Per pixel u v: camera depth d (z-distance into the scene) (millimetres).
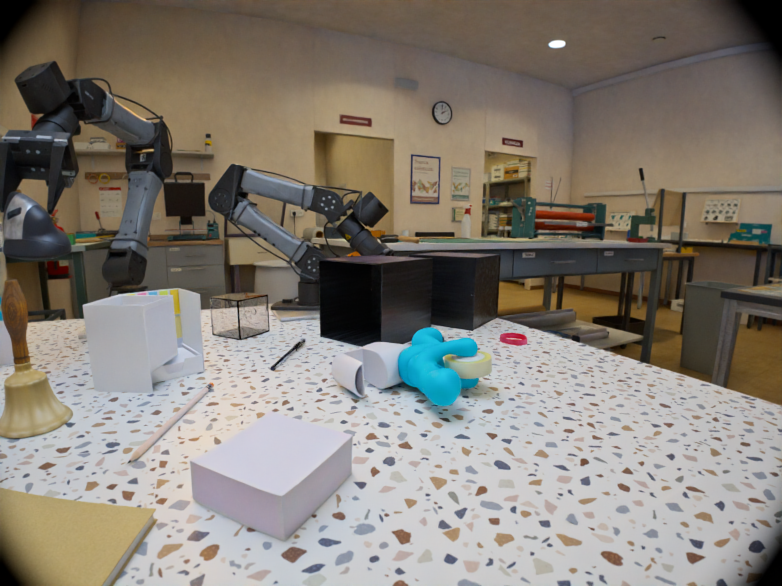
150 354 491
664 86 4958
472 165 5635
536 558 243
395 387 527
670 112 4942
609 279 6064
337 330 796
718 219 4476
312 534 267
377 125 4930
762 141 3976
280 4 3868
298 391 512
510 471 342
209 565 234
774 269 4027
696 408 451
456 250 1884
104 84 3606
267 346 706
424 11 4047
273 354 661
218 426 416
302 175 4634
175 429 405
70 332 774
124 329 478
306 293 974
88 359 613
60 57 2932
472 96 5454
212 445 378
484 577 230
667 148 5050
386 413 452
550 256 2160
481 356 508
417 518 284
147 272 3552
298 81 4432
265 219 955
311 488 283
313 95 4533
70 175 580
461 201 5652
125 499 290
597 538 257
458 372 489
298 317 905
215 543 253
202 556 241
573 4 3718
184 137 4028
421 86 5098
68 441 366
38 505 254
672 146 4984
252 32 4123
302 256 959
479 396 500
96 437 378
